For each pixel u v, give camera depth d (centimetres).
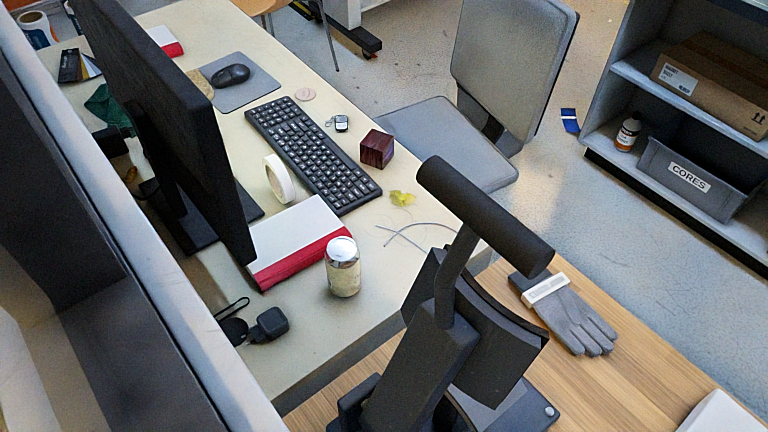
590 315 97.5
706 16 196.9
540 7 140.5
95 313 54.7
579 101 265.6
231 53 161.8
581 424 86.8
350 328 104.2
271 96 149.4
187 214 120.4
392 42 297.6
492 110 171.9
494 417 69.5
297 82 153.5
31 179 44.1
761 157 201.8
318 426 86.4
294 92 150.6
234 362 54.3
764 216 203.7
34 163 43.4
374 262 114.0
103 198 68.2
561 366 93.1
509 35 154.7
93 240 51.8
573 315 97.2
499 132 184.5
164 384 50.0
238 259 96.6
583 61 287.0
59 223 48.3
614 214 219.3
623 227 215.1
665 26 210.6
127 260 62.4
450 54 290.6
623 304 192.6
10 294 194.1
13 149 41.7
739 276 200.4
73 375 55.2
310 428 86.2
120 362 51.4
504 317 52.2
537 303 99.0
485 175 169.2
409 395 55.8
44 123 77.8
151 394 49.4
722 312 190.7
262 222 117.1
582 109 261.7
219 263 113.7
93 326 53.8
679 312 190.6
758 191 206.2
